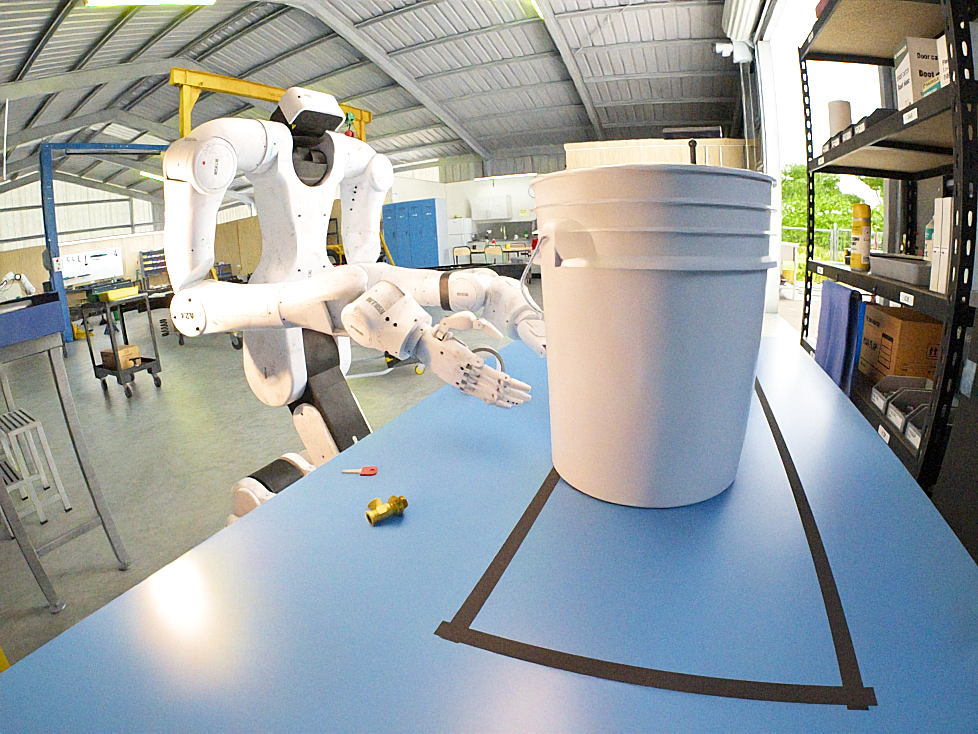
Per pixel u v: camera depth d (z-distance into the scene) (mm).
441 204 8665
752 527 436
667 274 415
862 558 350
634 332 444
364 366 3854
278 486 1093
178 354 4815
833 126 1348
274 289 722
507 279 923
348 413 978
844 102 1286
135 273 12587
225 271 15406
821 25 1080
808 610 309
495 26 5820
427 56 6756
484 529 486
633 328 443
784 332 4324
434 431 750
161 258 13627
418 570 422
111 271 11898
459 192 11082
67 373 4255
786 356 1046
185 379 3739
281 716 253
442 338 663
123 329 3707
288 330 847
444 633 342
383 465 640
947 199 627
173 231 658
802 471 528
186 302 711
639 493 494
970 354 532
